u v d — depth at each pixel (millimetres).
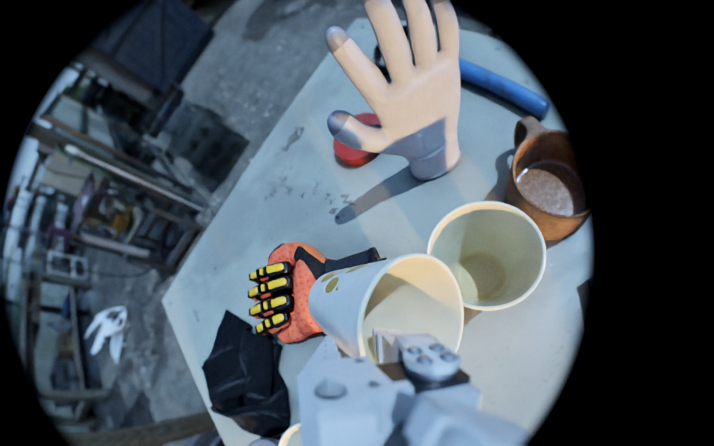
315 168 454
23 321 2256
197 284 565
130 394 2209
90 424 2489
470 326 270
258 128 2052
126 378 2312
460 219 220
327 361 114
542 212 204
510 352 241
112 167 1607
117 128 2828
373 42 452
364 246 366
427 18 164
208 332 507
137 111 4184
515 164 225
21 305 2614
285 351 396
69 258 4040
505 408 230
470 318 272
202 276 562
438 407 55
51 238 1411
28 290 2617
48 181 1617
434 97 226
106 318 2662
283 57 2138
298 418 356
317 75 516
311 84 519
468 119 322
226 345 467
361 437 77
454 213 211
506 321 251
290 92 1942
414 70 206
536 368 223
